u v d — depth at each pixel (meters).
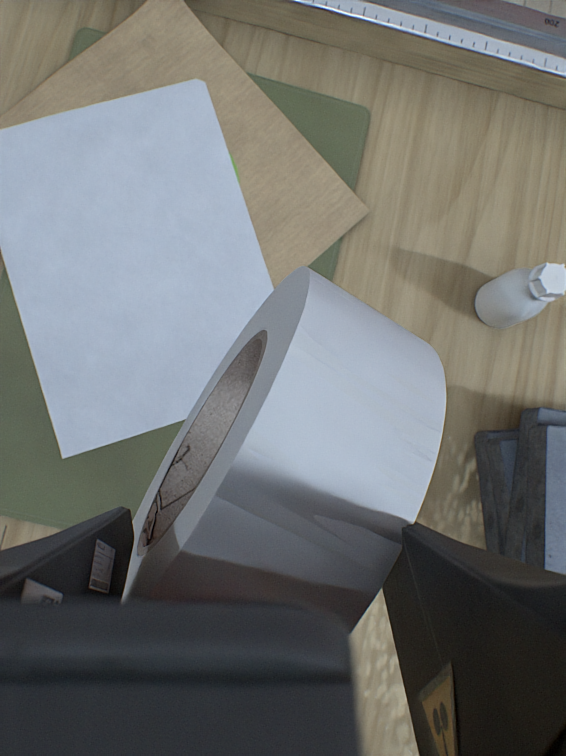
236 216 0.497
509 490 0.454
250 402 0.138
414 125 0.530
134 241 0.487
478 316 0.518
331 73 0.526
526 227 0.532
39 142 0.486
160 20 0.506
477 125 0.536
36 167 0.484
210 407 0.207
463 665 0.096
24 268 0.475
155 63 0.505
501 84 0.531
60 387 0.469
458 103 0.537
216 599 0.127
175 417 0.477
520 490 0.442
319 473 0.127
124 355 0.478
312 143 0.514
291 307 0.155
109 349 0.477
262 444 0.124
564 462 0.409
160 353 0.480
